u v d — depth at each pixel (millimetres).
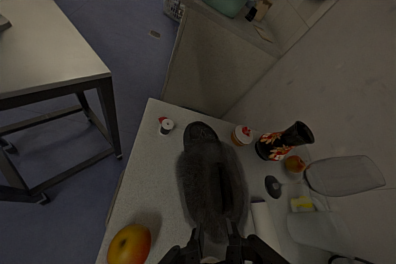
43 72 306
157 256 244
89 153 934
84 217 785
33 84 287
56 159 849
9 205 694
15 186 597
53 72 315
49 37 350
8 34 312
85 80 350
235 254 122
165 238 260
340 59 519
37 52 321
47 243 689
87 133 983
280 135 407
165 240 259
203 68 872
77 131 963
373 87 419
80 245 731
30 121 719
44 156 832
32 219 704
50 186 648
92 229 777
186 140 331
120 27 1630
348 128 449
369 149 396
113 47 1445
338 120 479
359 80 453
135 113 1209
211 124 444
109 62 1339
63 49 351
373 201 366
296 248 367
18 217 688
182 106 1130
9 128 673
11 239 651
